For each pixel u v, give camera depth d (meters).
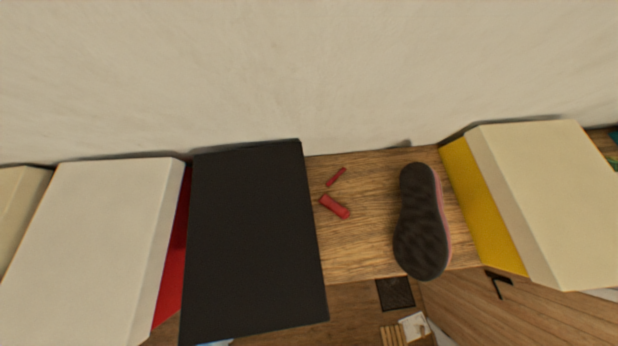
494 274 1.029
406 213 0.345
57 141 0.256
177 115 0.226
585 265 0.246
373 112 0.269
